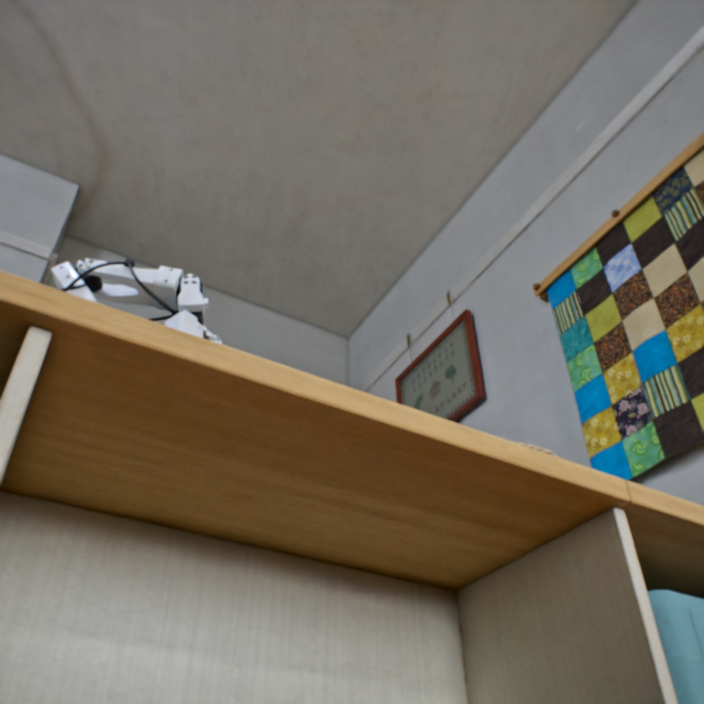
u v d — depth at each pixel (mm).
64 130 2761
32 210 2766
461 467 753
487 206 2843
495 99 2648
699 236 1742
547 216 2436
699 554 931
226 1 2368
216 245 3232
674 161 1890
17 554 764
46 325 574
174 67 2554
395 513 840
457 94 2632
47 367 618
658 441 1655
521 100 2651
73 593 770
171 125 2742
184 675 779
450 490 794
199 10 2392
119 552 821
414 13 2397
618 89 2301
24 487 792
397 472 762
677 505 854
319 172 2912
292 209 3065
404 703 893
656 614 848
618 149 2201
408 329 3134
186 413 674
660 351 1740
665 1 2226
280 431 698
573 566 848
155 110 2691
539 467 763
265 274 3377
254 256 3285
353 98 2647
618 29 2410
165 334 610
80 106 2679
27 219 2729
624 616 760
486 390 2431
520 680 866
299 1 2367
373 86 2609
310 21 2420
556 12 2392
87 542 809
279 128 2750
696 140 1841
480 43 2478
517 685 868
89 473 766
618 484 818
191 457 739
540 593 883
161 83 2603
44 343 568
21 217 2719
